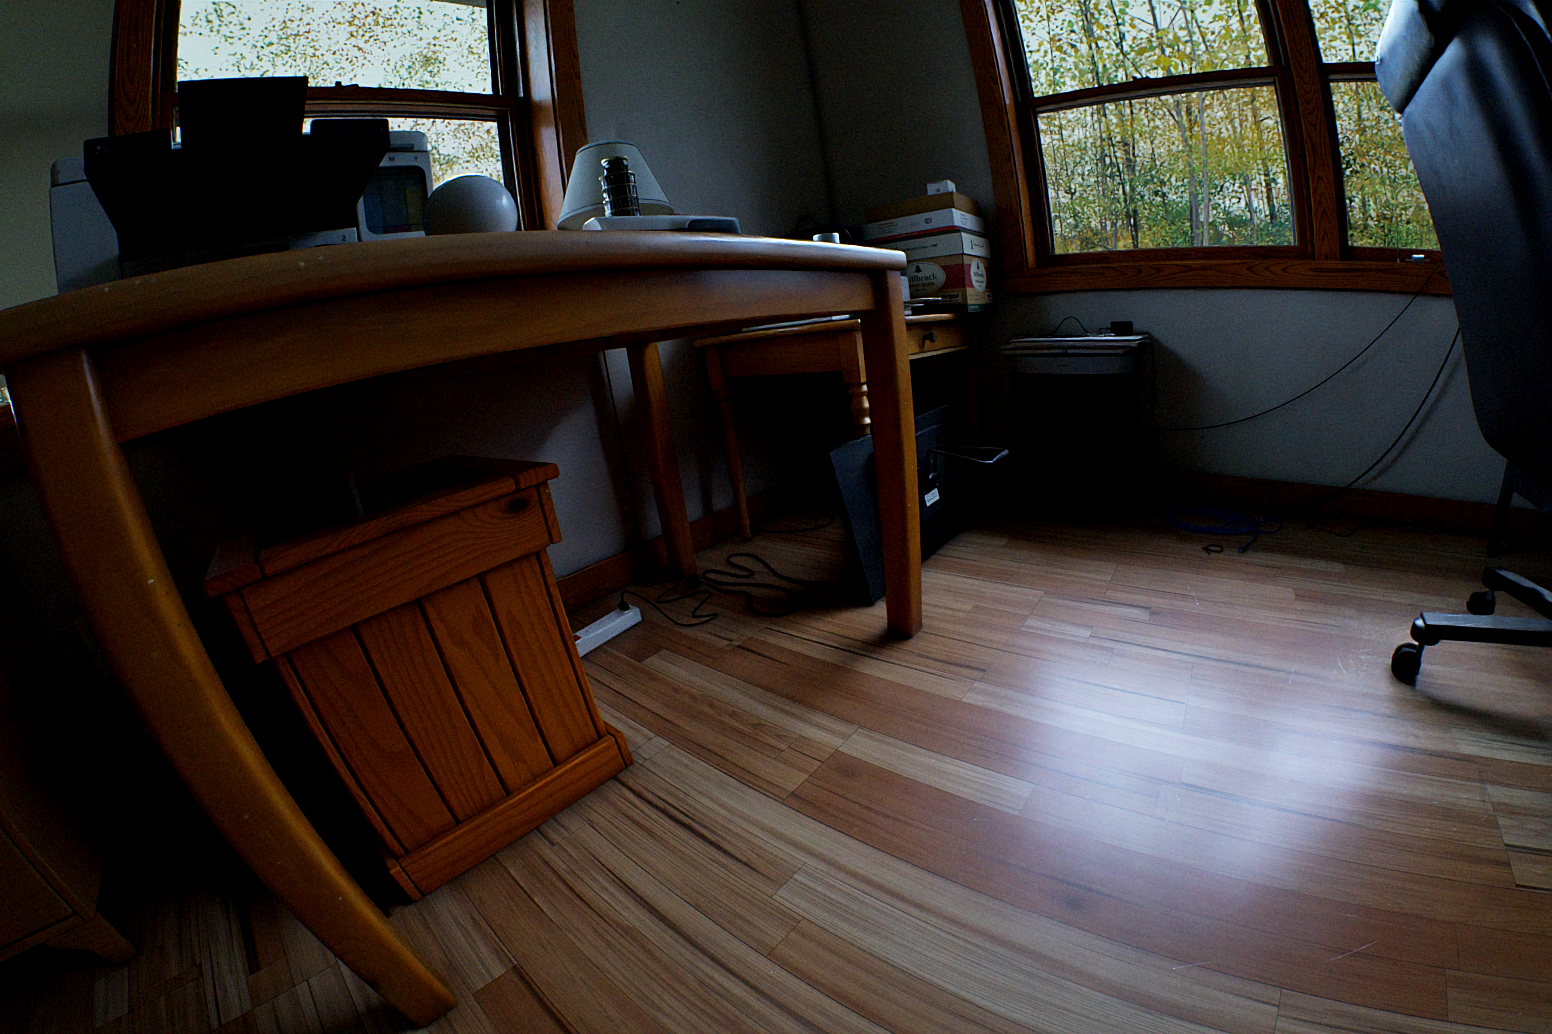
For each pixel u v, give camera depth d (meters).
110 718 0.592
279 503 0.845
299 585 0.456
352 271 0.315
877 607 1.214
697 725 0.895
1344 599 0.863
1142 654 0.880
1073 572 1.225
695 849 0.640
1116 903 0.461
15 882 0.253
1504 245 0.330
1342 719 0.589
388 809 0.541
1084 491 1.486
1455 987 0.201
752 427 1.805
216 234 0.355
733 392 1.723
